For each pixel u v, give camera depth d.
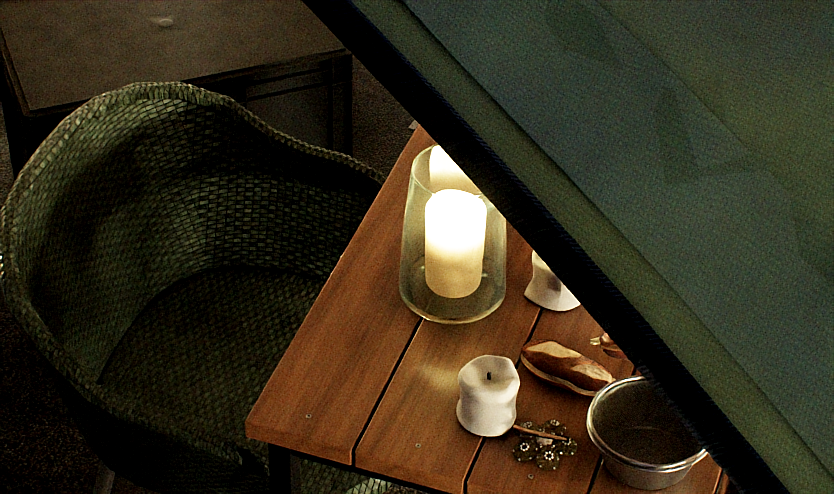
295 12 3.467
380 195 2.576
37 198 2.547
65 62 3.334
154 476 2.531
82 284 2.669
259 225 2.883
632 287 0.888
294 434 2.235
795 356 0.877
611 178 0.889
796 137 0.877
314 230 2.868
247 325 2.807
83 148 2.647
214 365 2.742
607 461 2.171
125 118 2.715
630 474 2.152
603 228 0.891
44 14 3.446
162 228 2.829
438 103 0.885
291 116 3.430
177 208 2.834
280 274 2.895
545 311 2.406
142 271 2.814
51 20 3.432
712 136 0.884
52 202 2.583
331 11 0.886
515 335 2.370
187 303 2.841
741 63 0.892
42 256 2.556
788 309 0.876
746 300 0.879
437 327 2.378
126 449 2.494
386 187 2.589
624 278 0.889
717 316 0.881
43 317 2.522
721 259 0.879
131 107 2.719
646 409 2.238
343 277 2.447
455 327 2.379
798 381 0.877
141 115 2.738
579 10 0.905
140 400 2.685
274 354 2.762
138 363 2.742
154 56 3.353
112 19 3.438
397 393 2.289
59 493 3.127
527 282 2.446
